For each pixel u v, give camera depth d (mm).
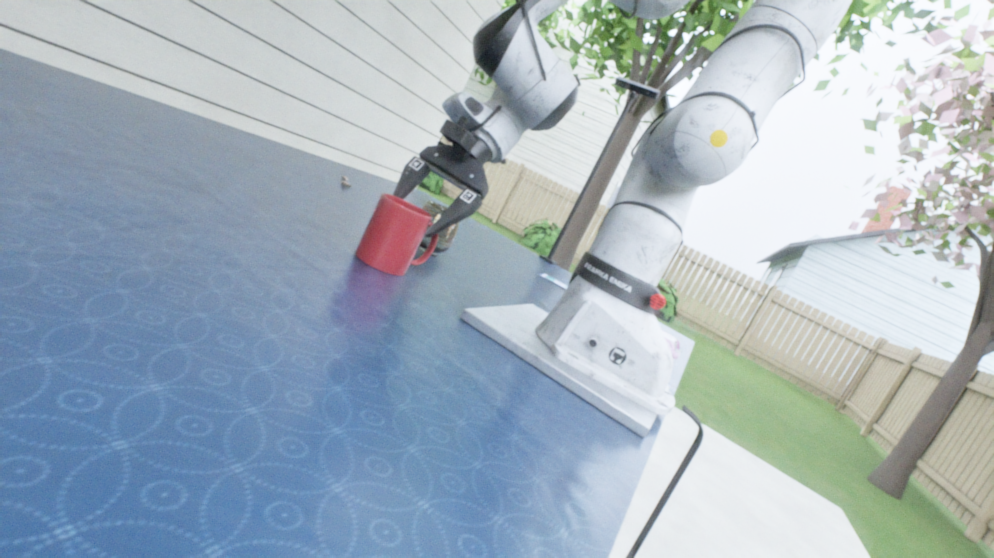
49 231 391
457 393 466
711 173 614
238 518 232
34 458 212
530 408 514
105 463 226
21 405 233
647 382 676
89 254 387
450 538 285
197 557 206
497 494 346
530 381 590
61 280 339
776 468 4286
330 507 264
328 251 693
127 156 665
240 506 239
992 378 6491
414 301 666
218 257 497
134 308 349
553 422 509
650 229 684
